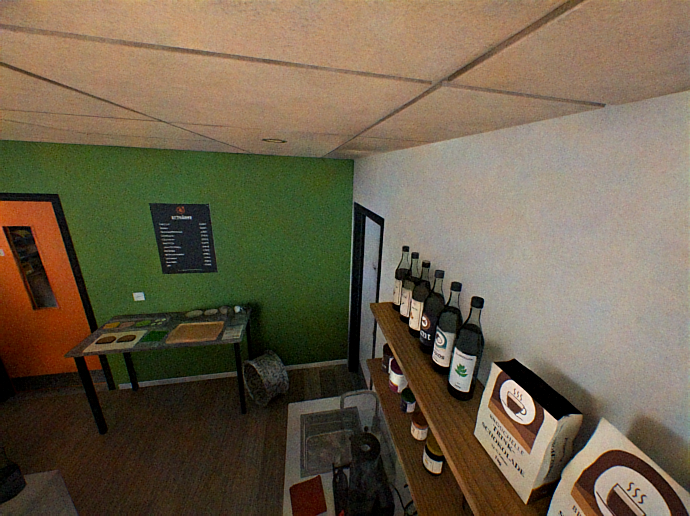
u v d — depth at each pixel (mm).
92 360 2810
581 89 374
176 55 322
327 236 2837
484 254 784
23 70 418
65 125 1023
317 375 3169
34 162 2128
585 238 503
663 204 394
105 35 279
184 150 2322
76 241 2356
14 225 2309
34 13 242
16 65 382
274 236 2716
